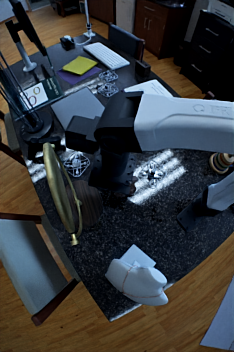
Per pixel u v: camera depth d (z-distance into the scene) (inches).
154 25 58.75
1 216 19.50
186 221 19.49
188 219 19.56
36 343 34.90
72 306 40.19
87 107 25.10
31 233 23.67
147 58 74.72
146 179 21.75
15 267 15.58
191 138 6.49
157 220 20.03
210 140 6.12
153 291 11.04
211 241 18.90
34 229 25.30
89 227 19.40
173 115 6.14
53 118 25.33
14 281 14.63
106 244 19.20
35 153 21.56
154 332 36.98
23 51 26.19
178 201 20.74
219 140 5.89
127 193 14.32
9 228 19.13
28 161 22.88
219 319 36.57
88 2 84.97
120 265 12.13
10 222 20.14
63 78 28.76
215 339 33.98
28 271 17.19
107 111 7.59
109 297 17.05
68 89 27.57
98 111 24.76
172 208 20.47
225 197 11.62
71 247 19.08
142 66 26.32
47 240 46.76
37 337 35.77
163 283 10.32
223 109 5.33
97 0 76.35
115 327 37.94
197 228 19.54
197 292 40.72
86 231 19.72
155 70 70.90
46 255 23.57
